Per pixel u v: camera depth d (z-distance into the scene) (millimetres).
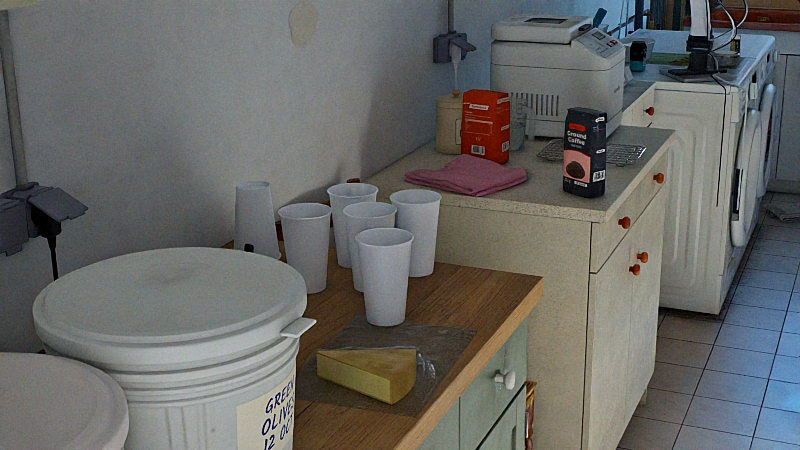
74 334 1053
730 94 3759
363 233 1740
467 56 3244
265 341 1088
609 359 2708
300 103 2342
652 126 3904
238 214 1995
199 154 2013
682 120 3851
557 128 2986
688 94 3816
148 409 1059
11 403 911
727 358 3701
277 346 1101
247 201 1979
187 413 1065
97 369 981
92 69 1712
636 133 3086
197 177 2015
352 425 1431
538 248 2503
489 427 1811
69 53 1660
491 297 1842
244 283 1165
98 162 1752
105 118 1755
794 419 3293
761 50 4438
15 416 890
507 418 1903
